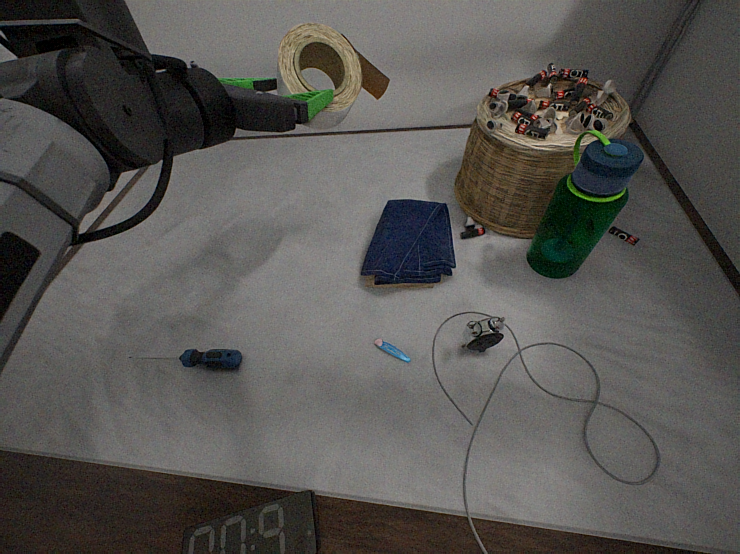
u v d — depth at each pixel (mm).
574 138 485
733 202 526
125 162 174
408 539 370
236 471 433
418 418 444
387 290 575
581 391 439
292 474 423
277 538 364
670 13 630
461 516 377
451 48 719
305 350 526
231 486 424
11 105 130
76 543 409
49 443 488
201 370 528
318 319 557
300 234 688
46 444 487
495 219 644
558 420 422
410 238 572
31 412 521
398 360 496
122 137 163
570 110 538
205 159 917
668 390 427
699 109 597
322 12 691
